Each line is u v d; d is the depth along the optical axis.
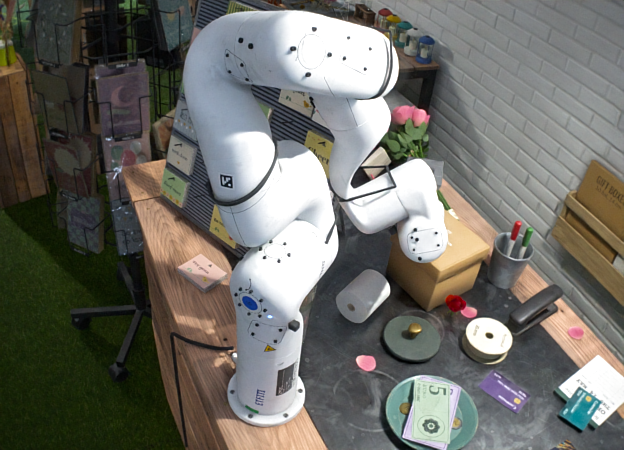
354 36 0.638
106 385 1.950
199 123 0.655
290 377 0.868
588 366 1.038
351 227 1.318
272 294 0.731
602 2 1.740
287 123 1.057
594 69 1.846
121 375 1.939
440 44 2.595
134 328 2.037
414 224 0.889
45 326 2.115
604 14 1.747
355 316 1.084
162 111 3.472
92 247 1.653
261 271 0.735
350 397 0.962
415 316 1.122
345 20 2.938
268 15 0.611
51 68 1.386
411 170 0.881
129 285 2.198
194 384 1.233
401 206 0.883
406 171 0.884
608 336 2.003
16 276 2.295
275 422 0.899
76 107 1.399
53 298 2.232
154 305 1.600
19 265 2.356
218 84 0.660
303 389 0.955
